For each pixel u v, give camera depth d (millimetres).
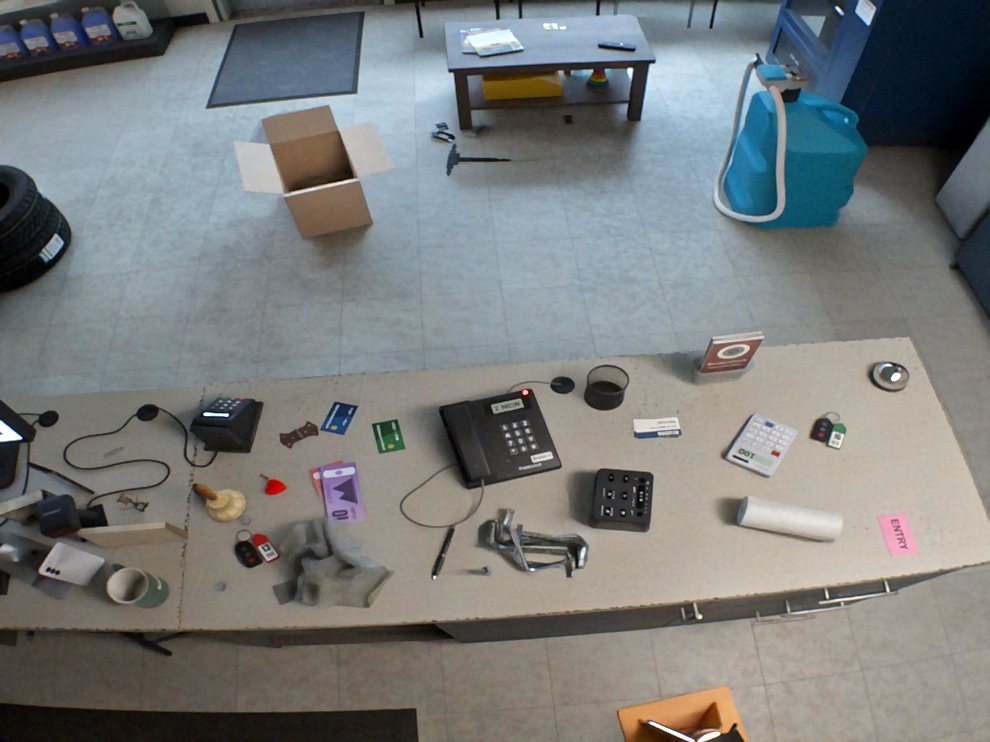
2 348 2823
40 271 3008
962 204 2928
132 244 3129
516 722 1996
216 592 1334
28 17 3941
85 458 1504
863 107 3046
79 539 1397
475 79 3524
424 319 2835
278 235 3121
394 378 1600
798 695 2003
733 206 3099
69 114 3760
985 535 1345
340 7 4286
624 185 3236
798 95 2519
